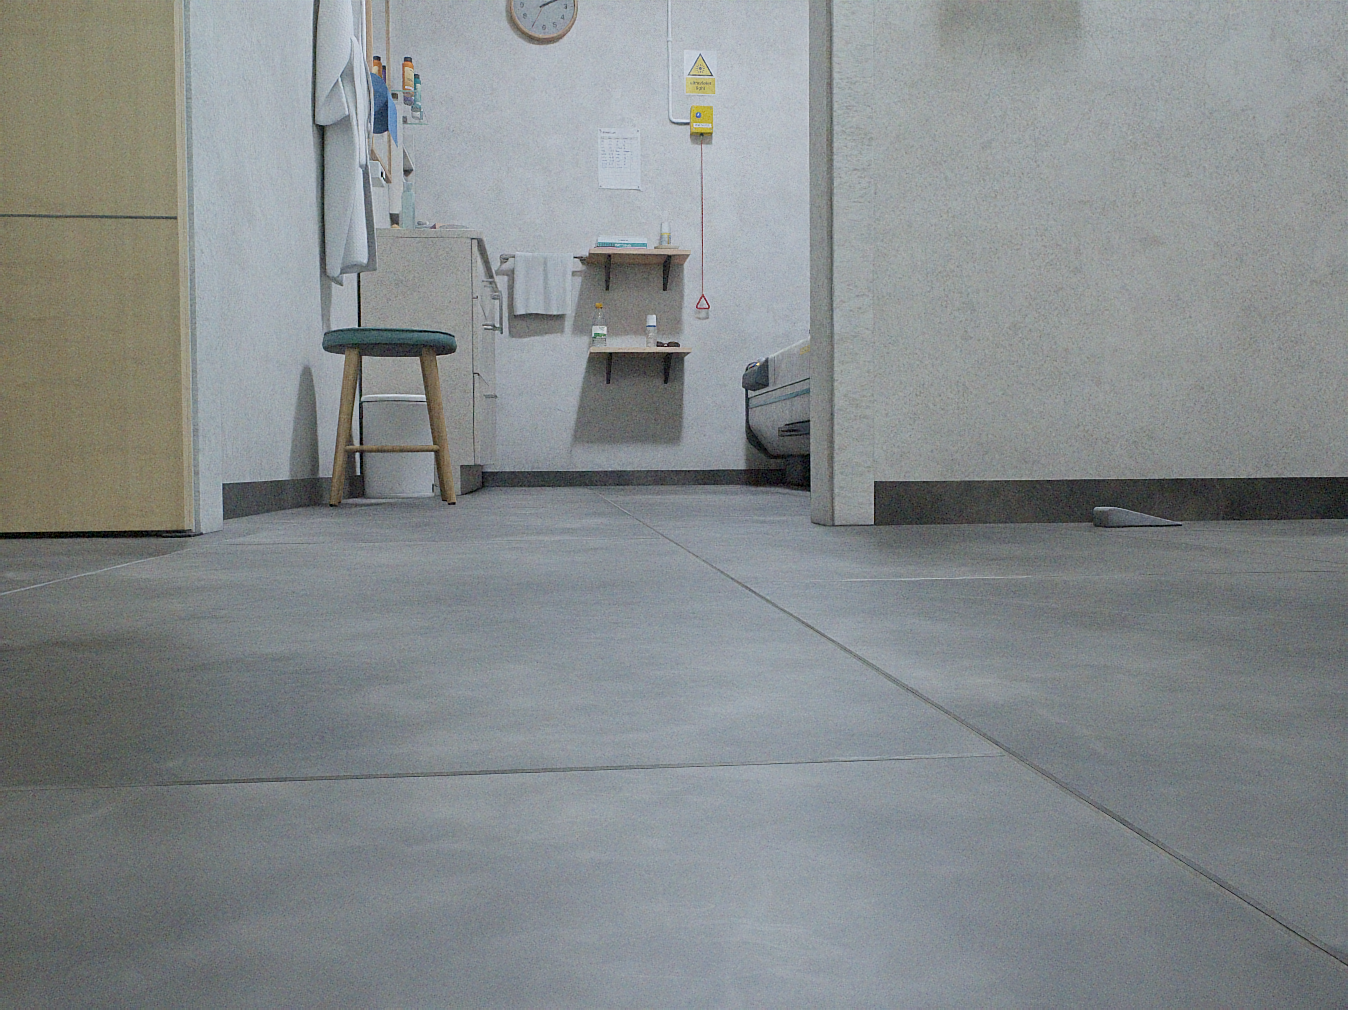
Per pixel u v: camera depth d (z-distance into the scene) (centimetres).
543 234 529.7
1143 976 23.3
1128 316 192.4
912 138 187.7
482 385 415.1
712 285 538.4
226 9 233.0
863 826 33.1
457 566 118.5
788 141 540.1
